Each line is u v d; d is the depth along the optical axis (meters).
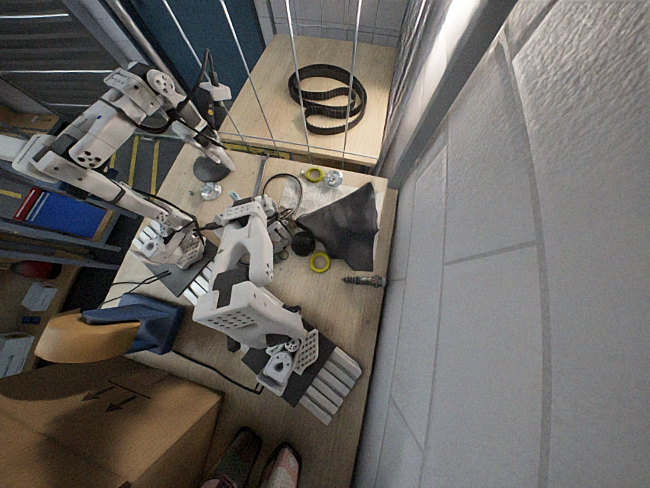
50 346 0.210
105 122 0.171
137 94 0.183
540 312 0.101
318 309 0.394
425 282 0.247
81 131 0.181
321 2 0.629
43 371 0.258
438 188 0.265
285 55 0.706
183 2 0.824
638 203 0.066
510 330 0.116
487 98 0.185
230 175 0.489
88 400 0.239
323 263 0.421
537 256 0.110
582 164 0.090
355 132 0.587
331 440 0.329
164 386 0.319
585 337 0.077
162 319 0.363
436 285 0.219
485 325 0.137
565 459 0.070
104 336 0.246
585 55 0.092
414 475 0.169
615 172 0.075
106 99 0.181
